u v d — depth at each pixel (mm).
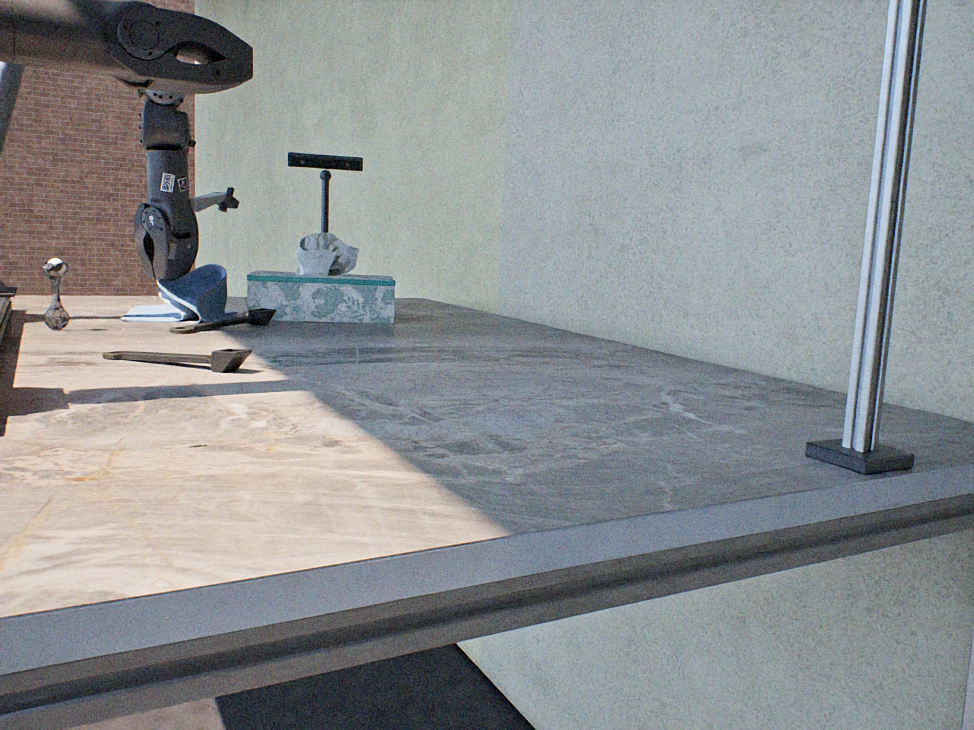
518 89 1739
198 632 393
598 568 520
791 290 1105
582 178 1534
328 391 856
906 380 959
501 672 1860
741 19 1175
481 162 1897
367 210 2600
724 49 1206
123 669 388
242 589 400
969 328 891
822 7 1051
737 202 1188
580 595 517
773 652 1147
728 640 1224
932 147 924
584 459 640
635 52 1389
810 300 1077
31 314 1380
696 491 573
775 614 1142
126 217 11680
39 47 702
